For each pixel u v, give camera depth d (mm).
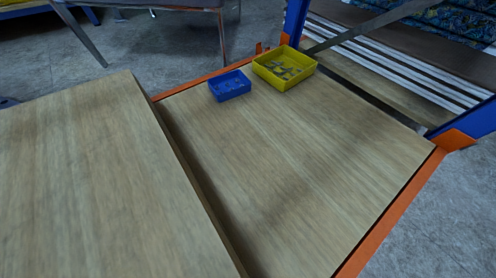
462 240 435
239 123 409
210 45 984
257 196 310
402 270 398
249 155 359
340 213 295
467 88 390
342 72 539
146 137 255
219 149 366
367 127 406
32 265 166
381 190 319
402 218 463
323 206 301
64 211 194
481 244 431
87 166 227
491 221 462
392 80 507
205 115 422
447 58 424
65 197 203
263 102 452
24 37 1012
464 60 420
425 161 358
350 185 324
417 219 462
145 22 1150
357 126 408
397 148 373
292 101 455
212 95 465
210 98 458
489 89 365
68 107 288
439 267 403
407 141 384
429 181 525
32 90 743
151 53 927
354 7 614
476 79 376
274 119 418
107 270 165
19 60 874
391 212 296
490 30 493
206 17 1209
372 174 337
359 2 720
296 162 351
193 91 473
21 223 187
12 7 873
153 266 167
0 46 950
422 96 469
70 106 289
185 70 841
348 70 539
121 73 344
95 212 194
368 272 396
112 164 229
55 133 257
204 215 194
